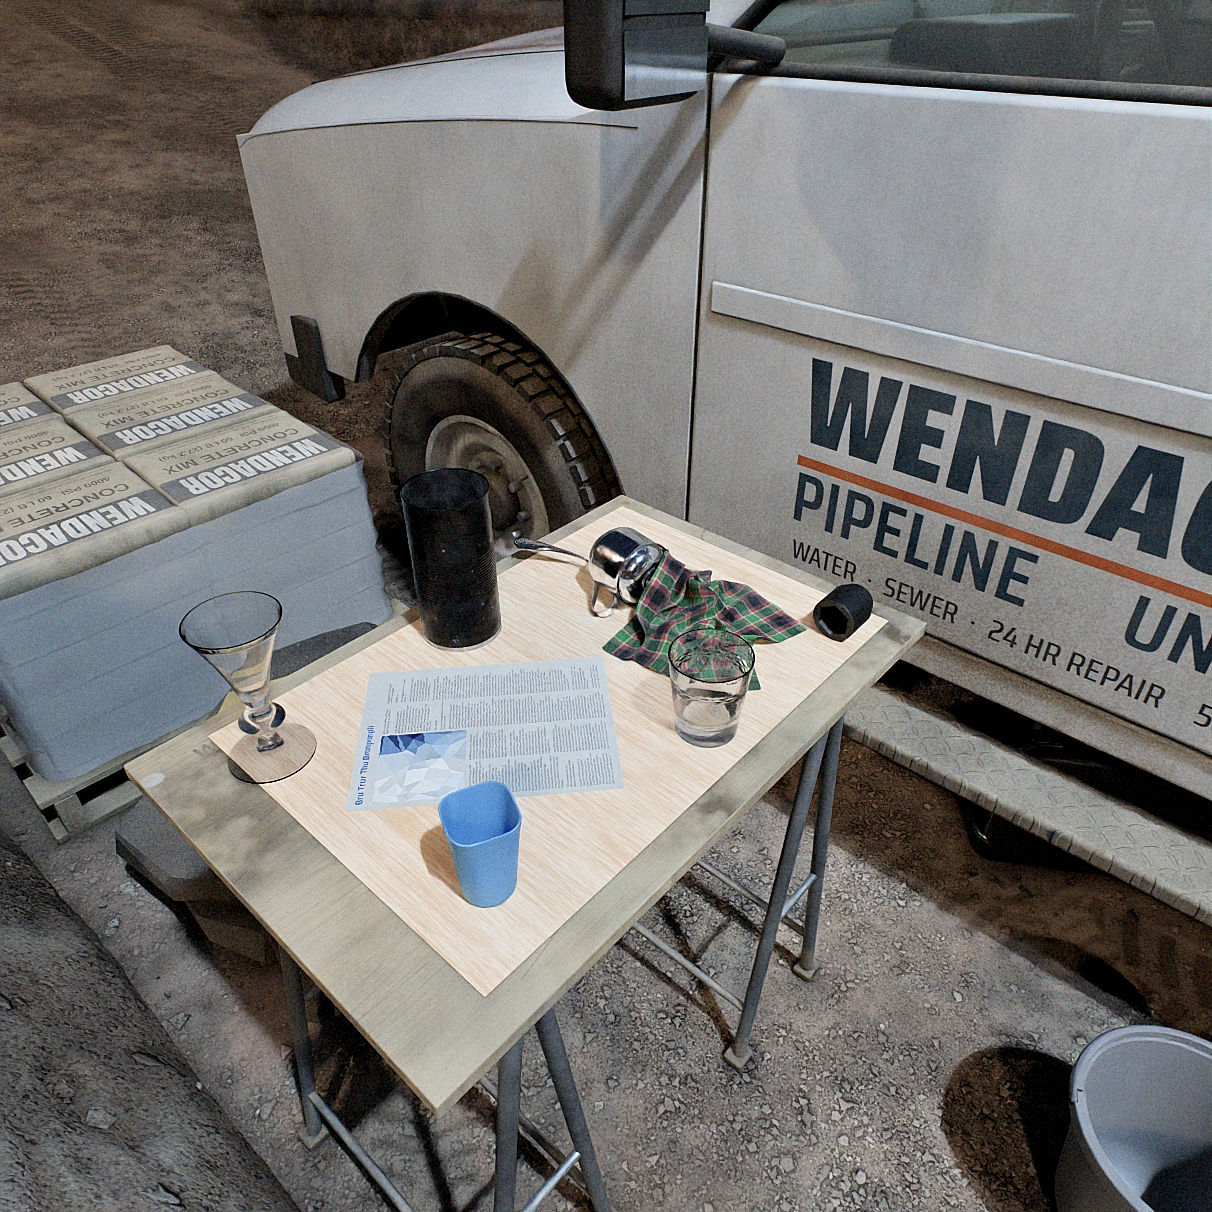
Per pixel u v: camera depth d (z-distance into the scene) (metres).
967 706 2.191
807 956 1.556
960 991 1.577
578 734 0.965
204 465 1.957
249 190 2.282
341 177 1.999
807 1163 1.350
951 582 1.393
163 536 1.783
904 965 1.619
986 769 1.469
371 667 1.062
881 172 1.192
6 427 2.126
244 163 2.243
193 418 2.165
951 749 1.507
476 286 1.852
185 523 1.809
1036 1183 1.327
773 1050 1.492
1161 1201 1.293
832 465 1.447
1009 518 1.283
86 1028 1.394
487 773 0.919
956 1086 1.443
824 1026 1.526
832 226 1.271
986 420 1.242
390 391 2.259
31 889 1.697
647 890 0.803
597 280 1.621
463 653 1.083
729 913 1.711
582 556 1.224
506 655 1.079
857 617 1.073
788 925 1.548
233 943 1.602
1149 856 1.323
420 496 1.052
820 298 1.332
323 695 1.021
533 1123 1.398
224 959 1.635
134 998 1.542
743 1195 1.315
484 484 1.035
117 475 1.919
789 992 1.577
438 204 1.821
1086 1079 1.193
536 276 1.721
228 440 2.062
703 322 1.496
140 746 1.913
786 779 1.994
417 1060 0.678
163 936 1.674
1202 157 0.958
